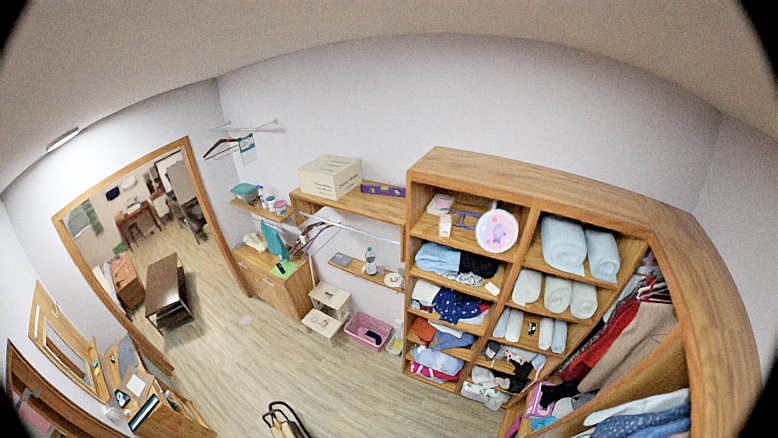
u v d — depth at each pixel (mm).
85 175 1040
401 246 1336
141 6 154
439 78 1144
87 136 979
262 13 433
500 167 1072
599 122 844
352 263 2156
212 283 3251
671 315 495
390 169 1574
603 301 889
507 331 1294
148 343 1736
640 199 802
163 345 2228
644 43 299
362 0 464
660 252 522
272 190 2350
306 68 1469
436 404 1917
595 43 533
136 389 1038
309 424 1759
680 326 313
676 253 486
